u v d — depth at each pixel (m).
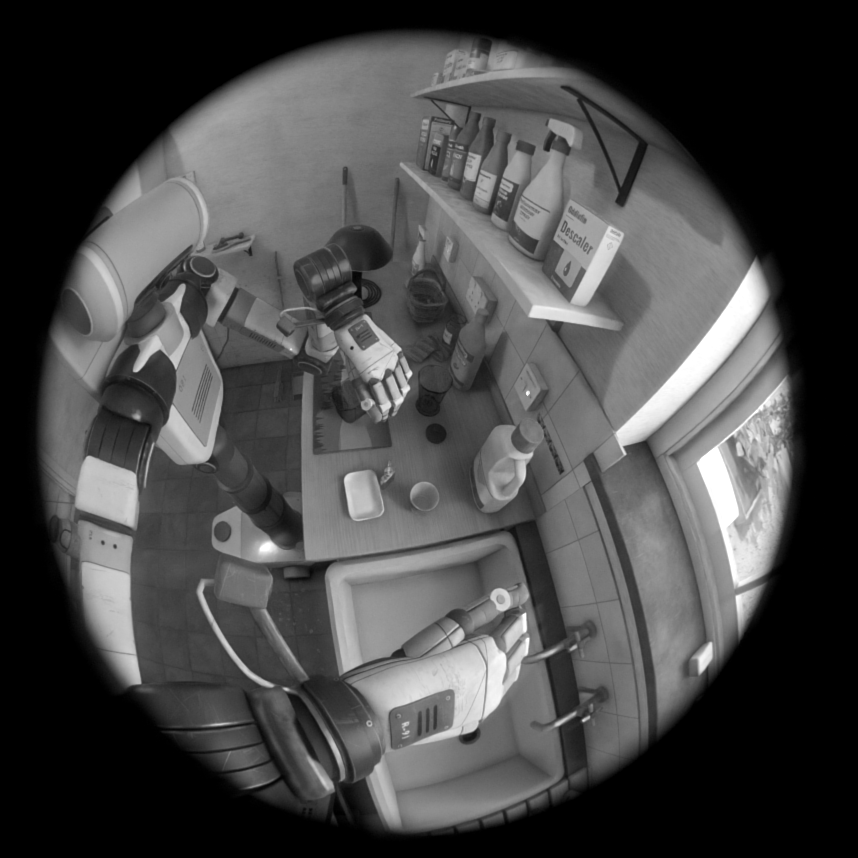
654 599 0.362
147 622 0.929
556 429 0.632
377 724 0.094
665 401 0.403
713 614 0.308
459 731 0.122
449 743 0.545
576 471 0.571
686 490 0.462
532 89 0.239
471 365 0.824
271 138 0.814
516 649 0.163
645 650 0.319
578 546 0.562
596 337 0.482
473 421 0.866
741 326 0.238
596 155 0.327
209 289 0.438
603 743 0.329
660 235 0.277
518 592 0.184
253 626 1.130
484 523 0.702
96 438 0.191
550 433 0.656
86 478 0.171
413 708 0.106
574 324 0.537
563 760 0.370
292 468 1.630
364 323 0.399
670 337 0.316
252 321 0.526
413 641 0.145
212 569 1.227
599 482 0.490
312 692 0.096
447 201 0.590
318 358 0.624
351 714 0.090
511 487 0.593
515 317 0.744
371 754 0.078
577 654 0.519
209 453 0.483
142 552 1.134
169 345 0.322
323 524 0.642
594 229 0.290
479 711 0.123
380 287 1.183
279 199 1.112
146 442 0.257
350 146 0.975
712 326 0.235
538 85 0.207
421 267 1.221
